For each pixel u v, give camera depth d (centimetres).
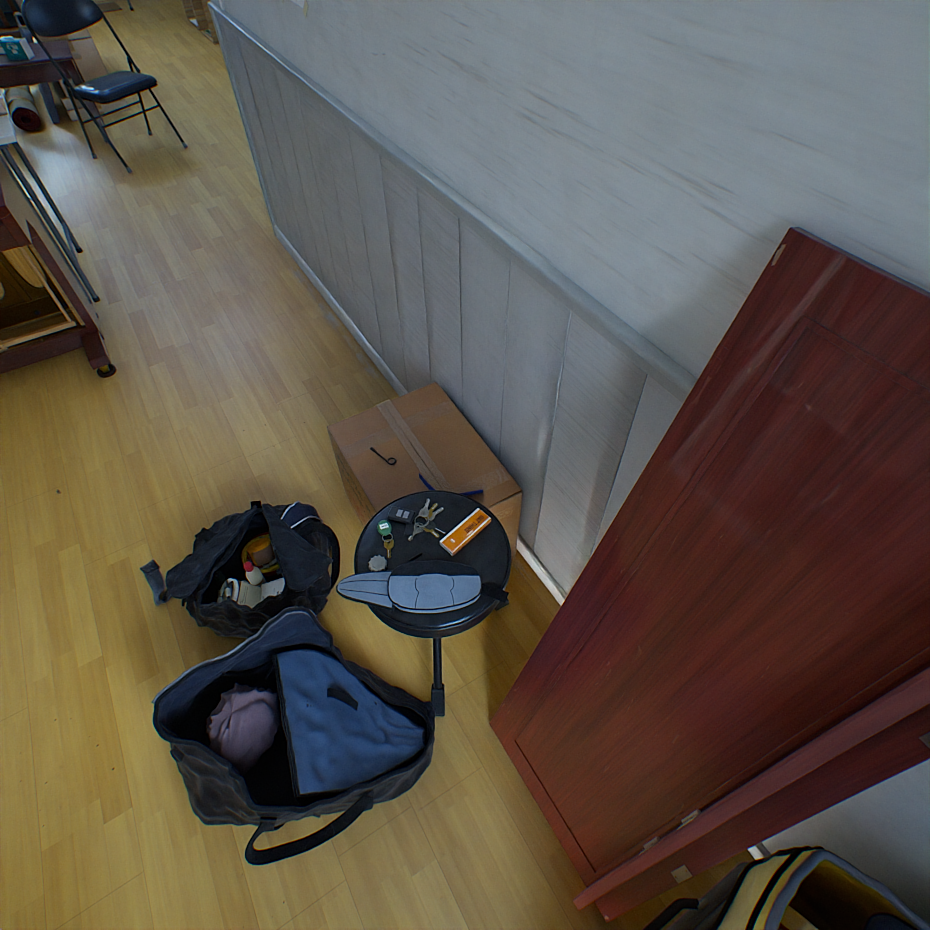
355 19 136.7
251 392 233.4
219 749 131.4
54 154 380.5
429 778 144.0
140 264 295.4
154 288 281.6
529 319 122.3
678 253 82.1
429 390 181.3
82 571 184.1
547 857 133.1
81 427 224.0
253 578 166.0
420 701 149.8
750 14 61.1
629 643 100.8
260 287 279.3
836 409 64.8
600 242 95.3
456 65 109.5
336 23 146.3
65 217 328.0
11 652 168.2
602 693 109.8
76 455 215.0
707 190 73.9
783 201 66.0
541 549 169.6
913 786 84.1
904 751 67.0
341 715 140.6
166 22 560.6
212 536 170.7
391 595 120.3
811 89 59.0
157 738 152.0
